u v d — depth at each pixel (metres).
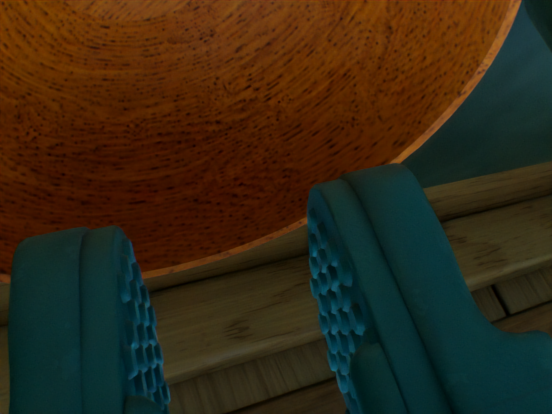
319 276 0.076
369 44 0.150
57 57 0.141
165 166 0.162
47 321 0.057
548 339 0.053
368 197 0.065
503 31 0.123
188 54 0.157
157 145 0.161
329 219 0.066
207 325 0.299
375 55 0.151
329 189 0.069
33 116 0.141
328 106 0.161
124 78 0.153
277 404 0.303
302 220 0.163
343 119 0.160
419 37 0.142
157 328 0.292
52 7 0.134
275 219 0.164
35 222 0.141
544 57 0.255
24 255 0.063
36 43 0.136
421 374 0.052
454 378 0.051
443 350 0.052
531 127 0.310
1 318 0.268
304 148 0.164
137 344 0.061
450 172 0.319
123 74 0.153
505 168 0.344
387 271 0.059
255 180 0.166
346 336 0.070
